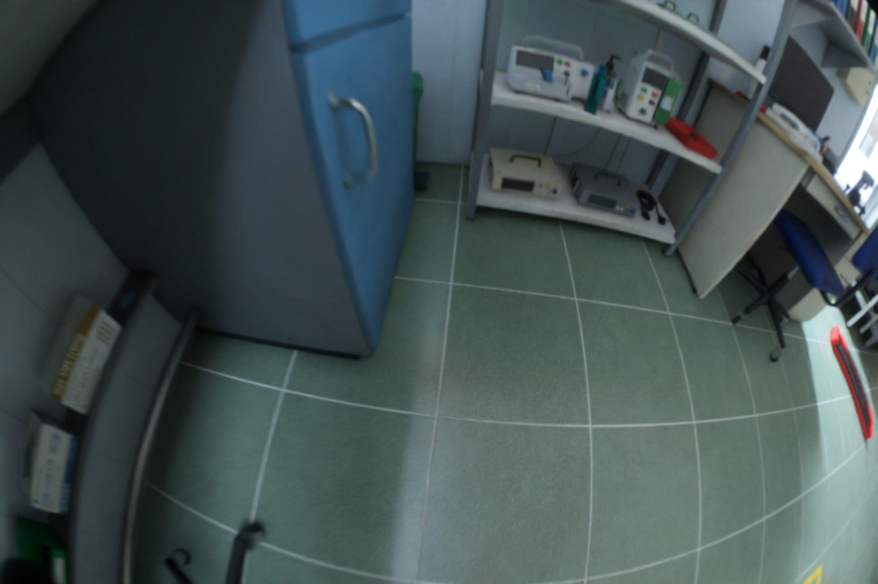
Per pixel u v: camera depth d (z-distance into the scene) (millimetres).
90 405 337
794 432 573
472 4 689
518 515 572
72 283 362
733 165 648
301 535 528
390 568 502
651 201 1055
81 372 321
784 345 688
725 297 937
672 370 762
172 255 459
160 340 694
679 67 661
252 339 771
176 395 679
